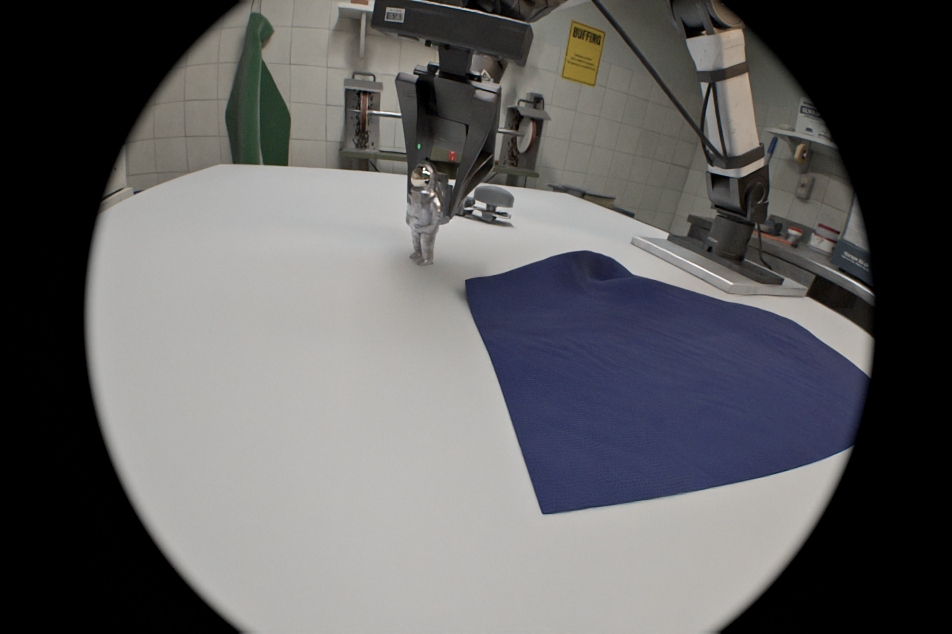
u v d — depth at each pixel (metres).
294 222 0.433
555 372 0.215
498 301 0.287
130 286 0.233
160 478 0.112
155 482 0.110
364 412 0.165
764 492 0.148
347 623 0.088
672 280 0.439
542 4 0.305
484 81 0.286
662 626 0.095
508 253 0.437
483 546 0.116
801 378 0.251
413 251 0.391
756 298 0.433
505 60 0.249
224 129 1.309
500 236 0.510
